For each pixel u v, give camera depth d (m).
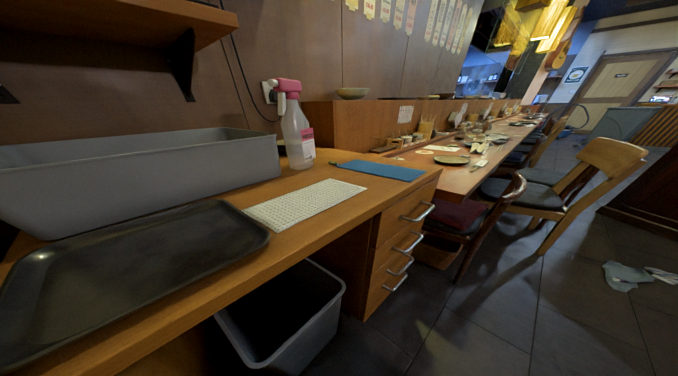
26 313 0.168
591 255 1.162
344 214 0.314
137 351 0.153
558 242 1.274
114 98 0.468
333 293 0.653
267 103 0.708
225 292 0.189
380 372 0.677
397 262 0.683
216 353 0.640
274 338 0.780
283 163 0.596
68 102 0.427
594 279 1.008
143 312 0.170
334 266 0.656
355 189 0.399
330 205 0.338
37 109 0.405
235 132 0.548
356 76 0.948
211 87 0.585
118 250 0.242
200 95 0.575
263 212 0.322
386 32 0.952
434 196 0.641
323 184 0.429
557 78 4.773
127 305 0.174
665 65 3.835
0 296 0.172
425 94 1.492
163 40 0.426
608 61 4.260
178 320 0.166
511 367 0.682
